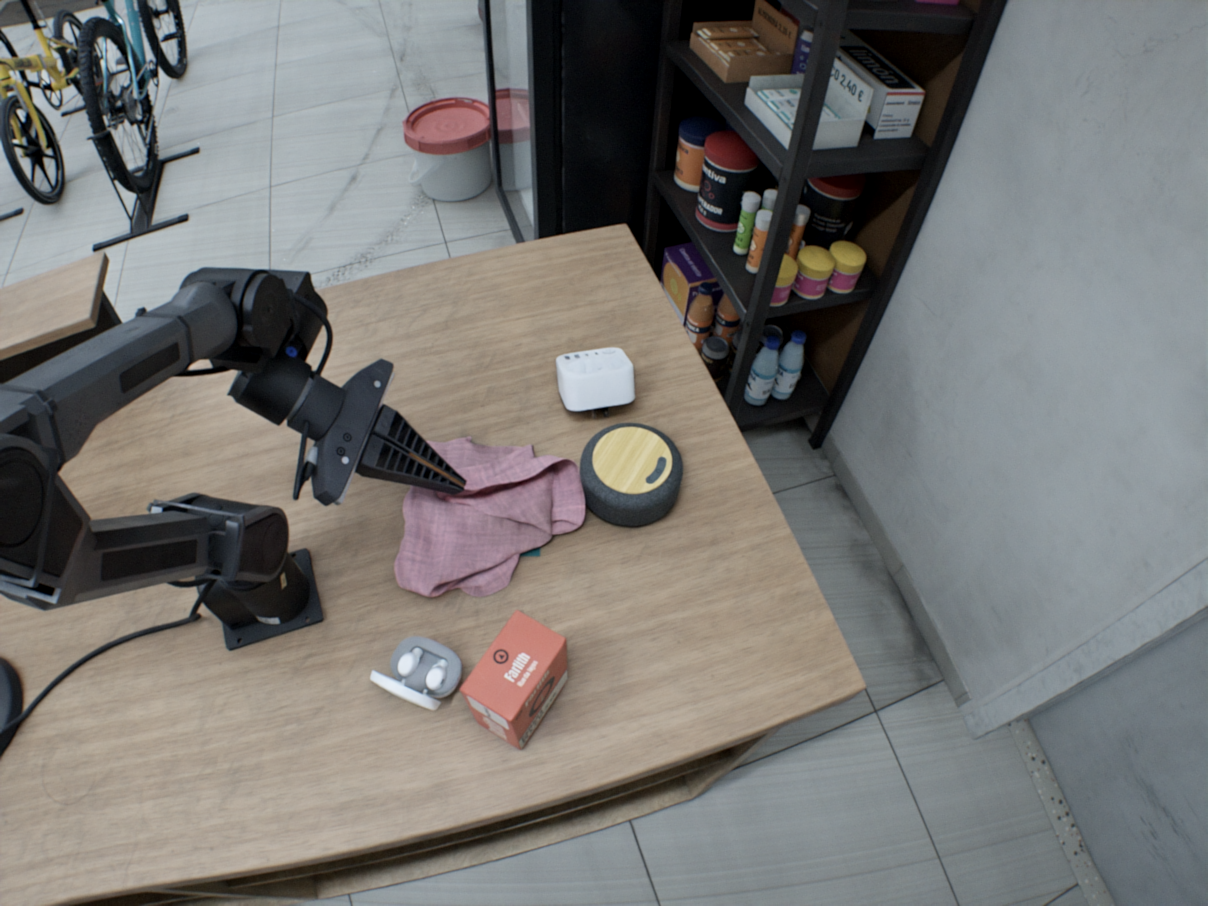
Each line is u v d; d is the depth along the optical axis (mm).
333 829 537
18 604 625
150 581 413
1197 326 745
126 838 511
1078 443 1020
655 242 1828
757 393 1712
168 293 2188
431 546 671
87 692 582
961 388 1289
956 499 1383
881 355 1526
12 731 546
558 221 1778
